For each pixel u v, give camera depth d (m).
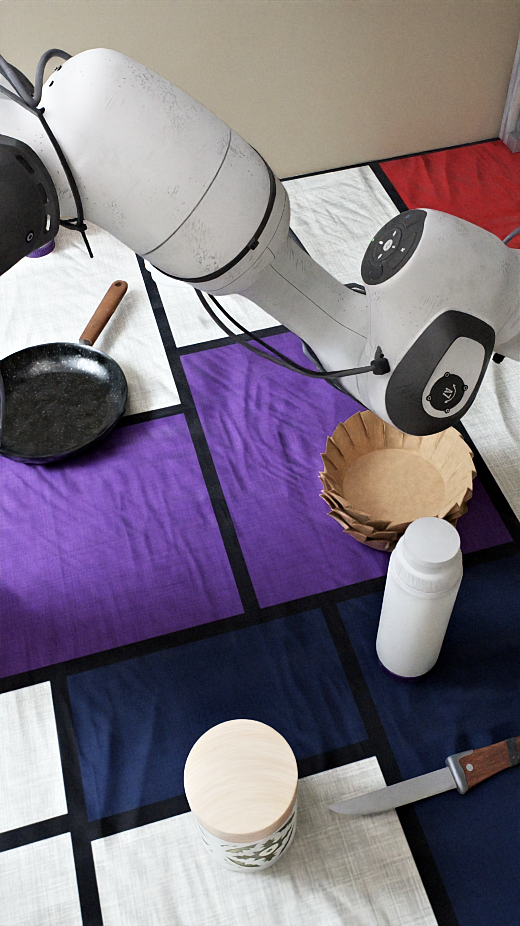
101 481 1.144
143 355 1.294
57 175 0.542
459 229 0.666
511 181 1.547
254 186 0.577
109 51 0.543
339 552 1.062
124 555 1.069
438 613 0.819
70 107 0.525
